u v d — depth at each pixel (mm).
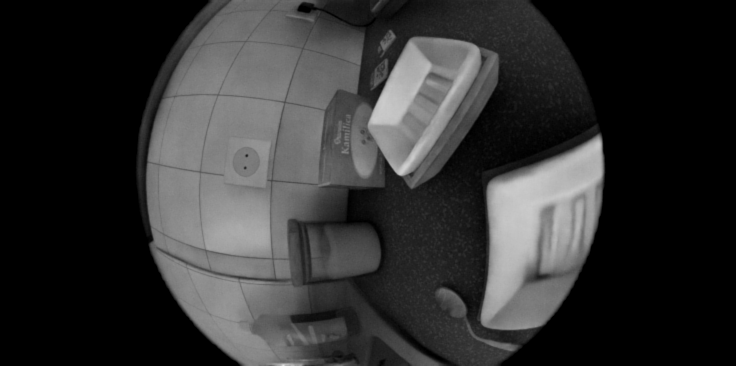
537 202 52
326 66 304
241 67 207
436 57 111
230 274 181
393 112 163
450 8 115
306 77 282
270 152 248
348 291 286
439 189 142
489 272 51
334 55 314
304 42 275
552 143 54
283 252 247
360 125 212
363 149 209
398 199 191
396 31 225
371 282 218
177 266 92
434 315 111
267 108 244
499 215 56
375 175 213
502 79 86
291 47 260
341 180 188
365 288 230
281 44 248
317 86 294
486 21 80
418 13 171
